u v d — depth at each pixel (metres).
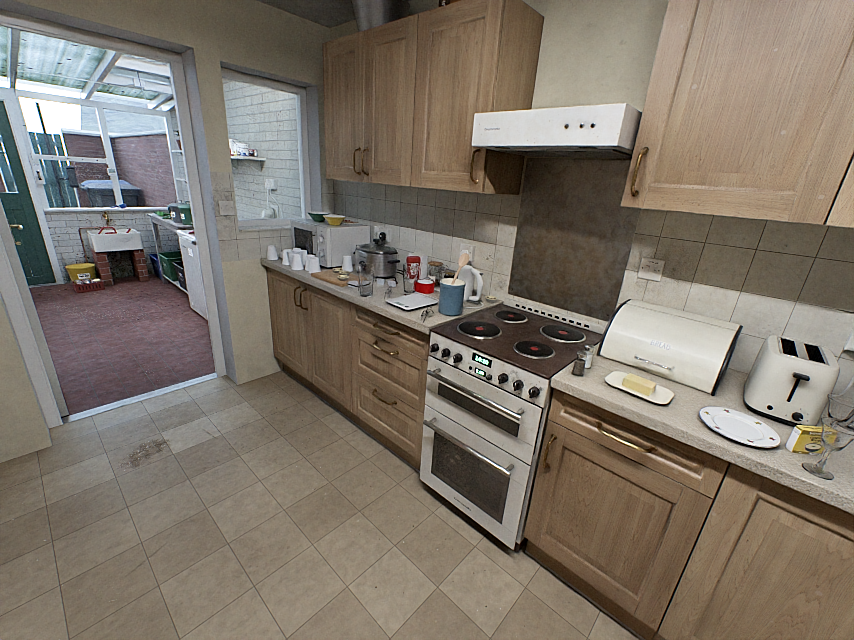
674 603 1.181
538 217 1.807
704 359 1.232
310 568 1.520
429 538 1.682
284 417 2.429
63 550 1.523
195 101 2.155
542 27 1.607
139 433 2.199
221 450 2.113
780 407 1.079
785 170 0.989
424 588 1.476
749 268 1.325
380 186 2.511
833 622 0.922
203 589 1.419
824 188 0.948
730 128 1.043
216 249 2.441
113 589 1.398
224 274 2.465
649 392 1.165
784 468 0.905
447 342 1.564
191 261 3.688
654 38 1.365
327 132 2.256
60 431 2.171
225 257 2.440
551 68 1.625
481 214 2.025
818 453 0.957
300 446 2.185
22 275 1.989
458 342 1.518
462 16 1.508
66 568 1.458
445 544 1.659
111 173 4.648
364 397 2.146
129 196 6.712
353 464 2.078
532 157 1.767
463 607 1.420
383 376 1.988
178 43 1.970
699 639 1.160
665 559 1.170
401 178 1.927
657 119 1.149
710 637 1.130
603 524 1.290
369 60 1.900
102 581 1.422
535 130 1.289
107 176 7.599
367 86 1.949
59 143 7.008
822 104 0.925
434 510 1.826
